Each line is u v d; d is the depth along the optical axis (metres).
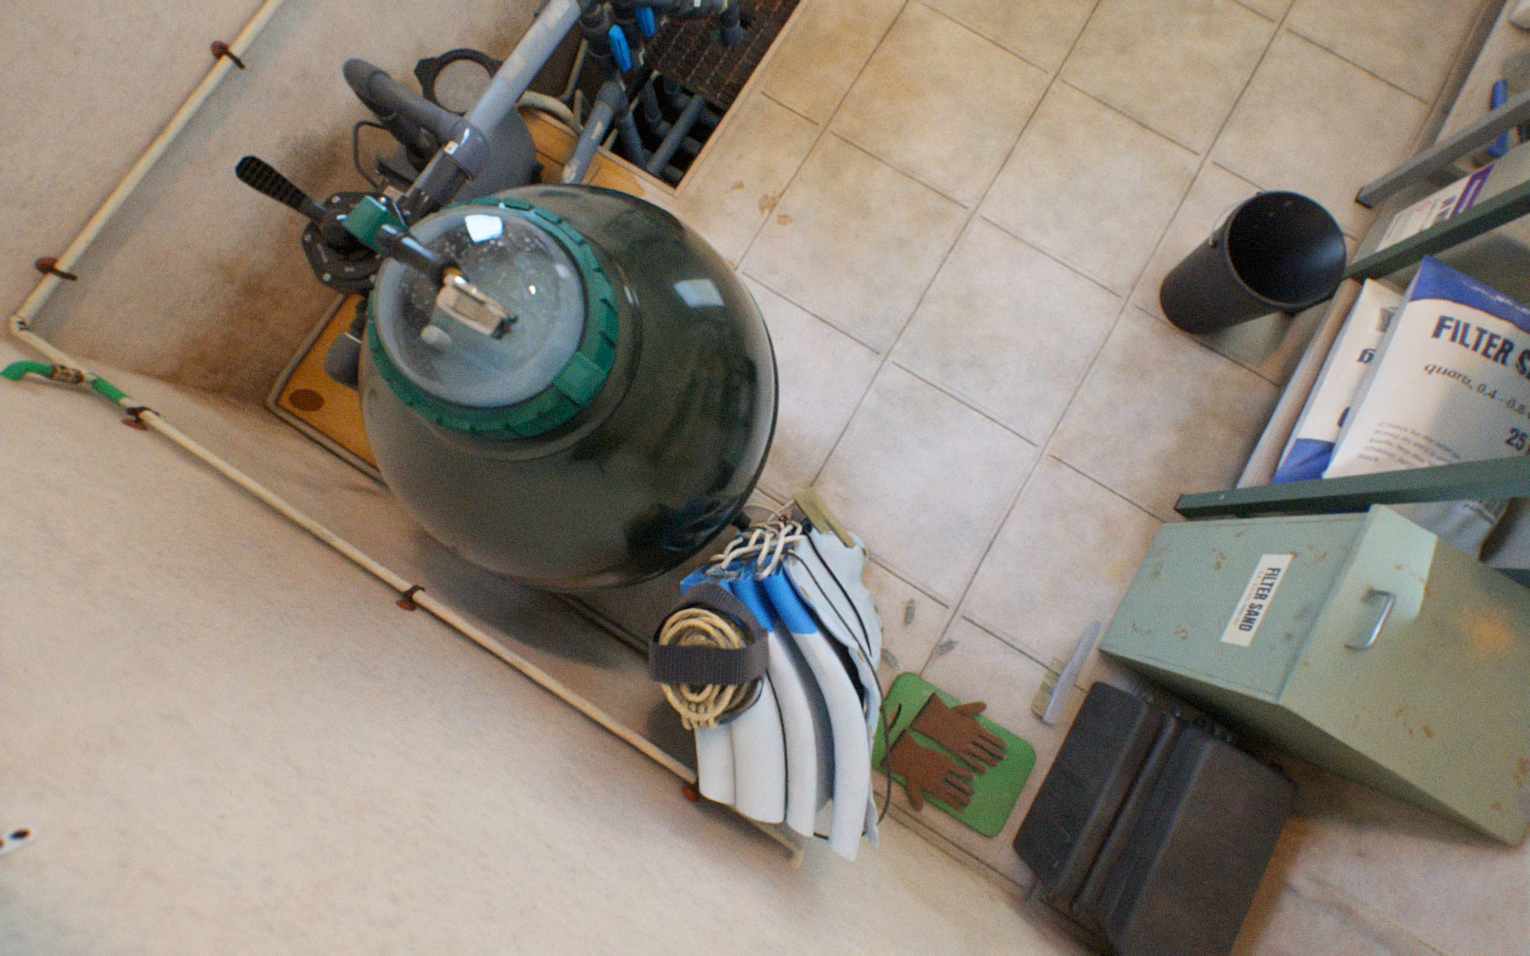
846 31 1.559
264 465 1.089
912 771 1.297
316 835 0.447
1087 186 1.506
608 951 0.506
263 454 1.140
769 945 0.642
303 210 0.868
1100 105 1.533
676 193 1.506
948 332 1.461
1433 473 0.870
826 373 1.449
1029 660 1.367
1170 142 1.521
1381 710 0.856
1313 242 1.269
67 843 0.348
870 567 1.393
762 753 0.724
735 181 1.509
